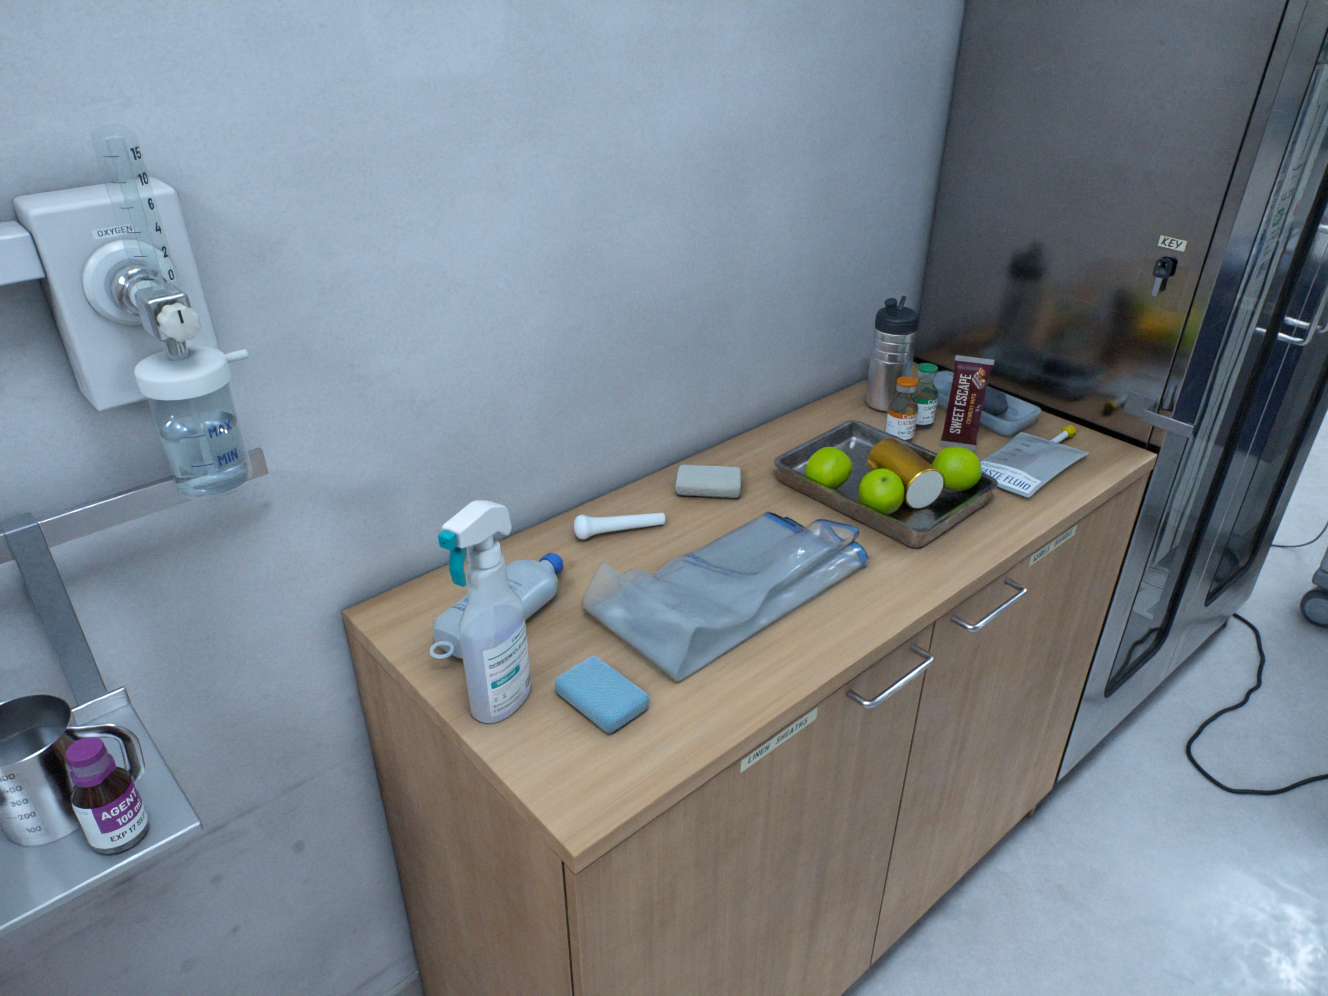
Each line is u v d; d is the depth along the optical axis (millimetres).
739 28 1320
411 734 1220
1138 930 1883
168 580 1098
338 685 1320
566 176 1231
